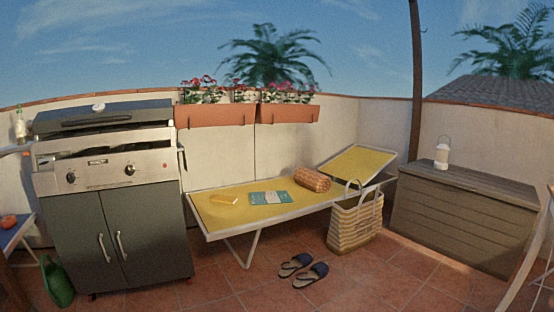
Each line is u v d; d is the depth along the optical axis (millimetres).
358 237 1354
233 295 1000
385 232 1577
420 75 1613
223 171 1705
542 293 487
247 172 1820
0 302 341
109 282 743
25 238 857
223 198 1438
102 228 714
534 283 564
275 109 1633
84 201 660
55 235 587
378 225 1465
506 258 772
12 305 395
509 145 1082
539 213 835
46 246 975
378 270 1159
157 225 850
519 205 731
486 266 890
